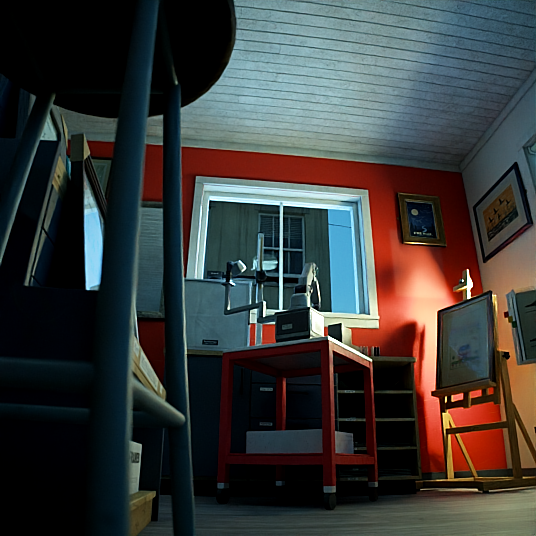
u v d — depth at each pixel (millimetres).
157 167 3881
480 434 3320
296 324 2325
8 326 631
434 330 3611
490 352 2915
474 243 3986
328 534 1117
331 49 3122
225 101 3597
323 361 1982
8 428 578
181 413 462
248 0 2768
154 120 3795
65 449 578
